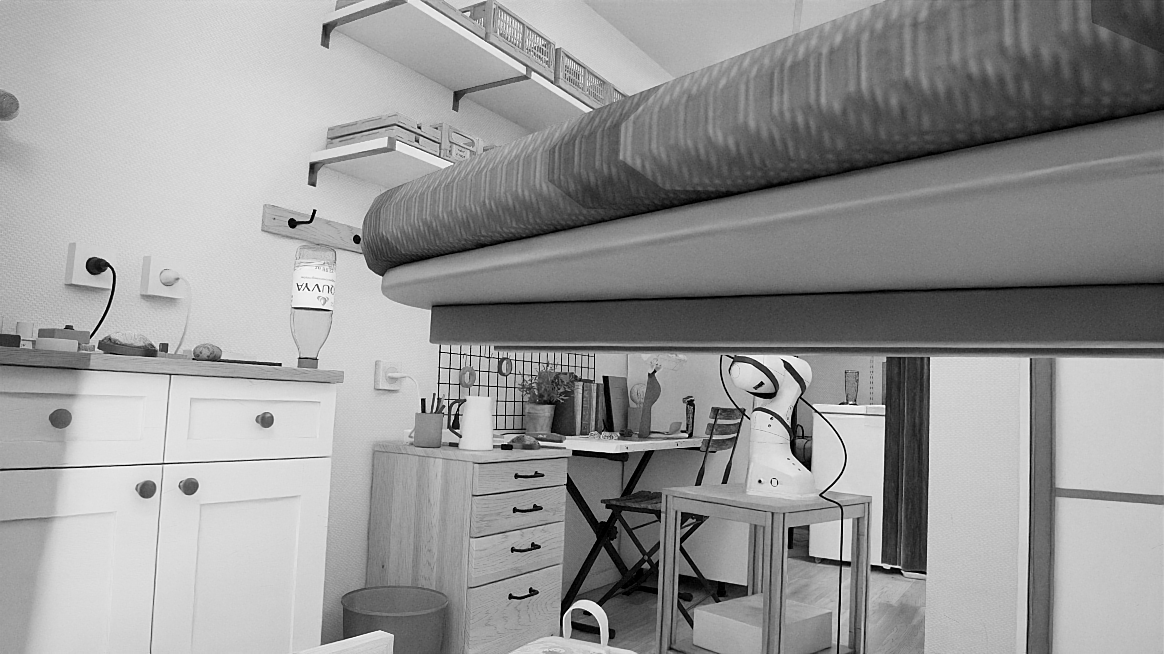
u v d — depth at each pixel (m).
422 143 2.022
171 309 1.741
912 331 0.164
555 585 2.324
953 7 0.090
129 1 1.654
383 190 2.298
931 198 0.096
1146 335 0.141
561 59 2.564
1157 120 0.077
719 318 0.189
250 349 1.915
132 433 1.285
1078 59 0.079
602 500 2.876
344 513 2.161
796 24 3.321
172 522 1.334
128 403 1.280
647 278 0.167
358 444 2.208
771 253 0.133
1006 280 0.148
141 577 1.284
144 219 1.688
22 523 1.137
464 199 0.172
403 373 2.362
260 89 1.941
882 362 4.266
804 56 0.106
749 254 0.135
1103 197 0.089
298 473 1.563
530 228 0.159
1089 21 0.078
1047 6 0.081
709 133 0.118
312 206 2.079
